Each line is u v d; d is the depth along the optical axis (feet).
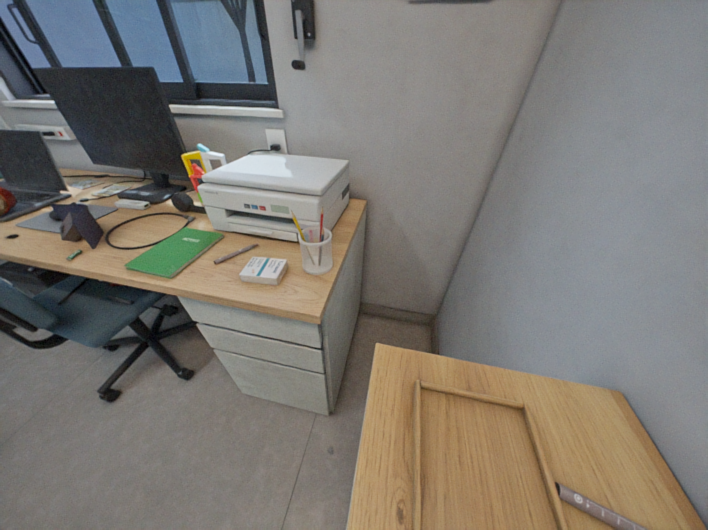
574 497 0.674
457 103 2.379
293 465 2.883
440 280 3.859
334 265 2.080
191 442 3.037
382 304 4.531
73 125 2.842
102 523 2.449
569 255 1.365
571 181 1.438
